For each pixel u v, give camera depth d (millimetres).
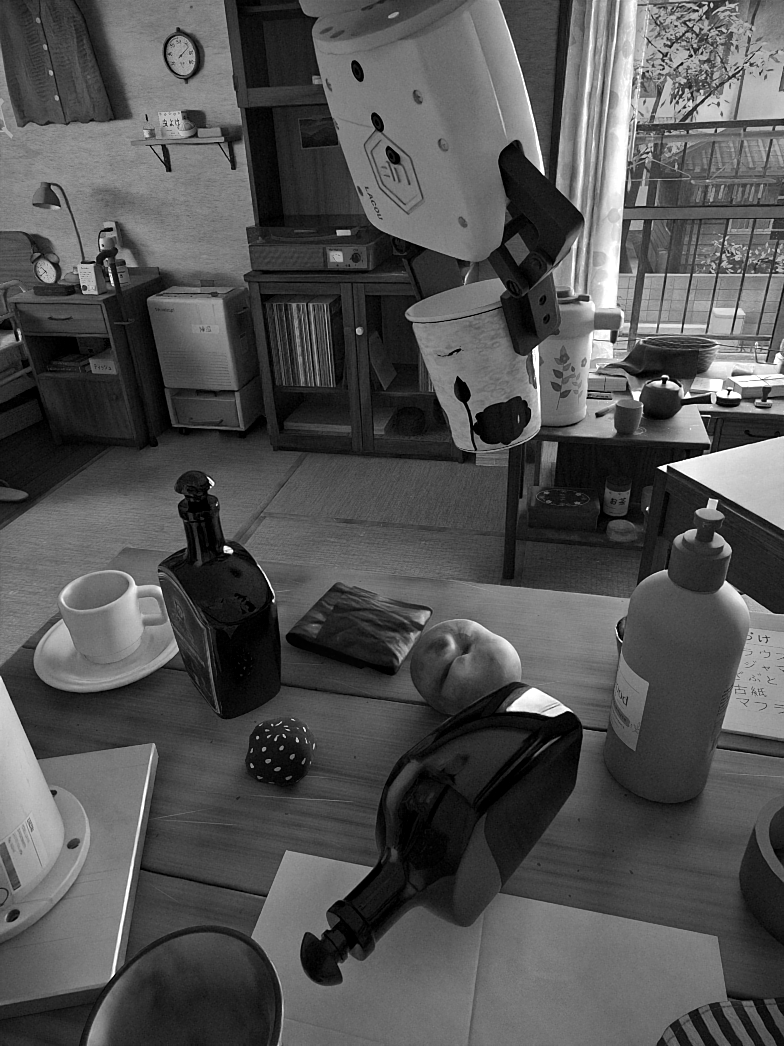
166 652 683
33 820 459
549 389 1738
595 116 2394
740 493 1229
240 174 2698
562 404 1755
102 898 471
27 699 665
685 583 468
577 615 740
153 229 2889
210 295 2703
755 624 716
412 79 277
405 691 653
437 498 2443
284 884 493
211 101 2591
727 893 475
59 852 490
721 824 521
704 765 522
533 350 393
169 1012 360
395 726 617
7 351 2938
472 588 790
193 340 2762
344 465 2704
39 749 611
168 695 662
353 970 442
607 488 1966
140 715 641
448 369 390
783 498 1208
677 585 477
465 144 288
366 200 370
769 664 659
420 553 2142
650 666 487
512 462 1816
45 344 2866
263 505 2448
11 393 2934
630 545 1861
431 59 268
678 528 1349
